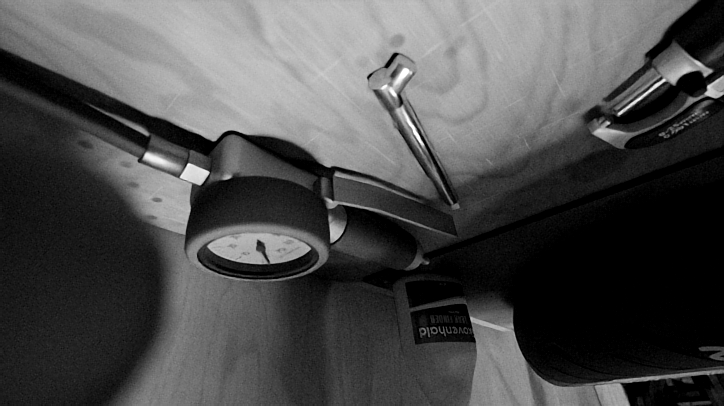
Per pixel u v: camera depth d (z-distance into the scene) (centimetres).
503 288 46.4
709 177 25.7
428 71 16.3
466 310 37.8
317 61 15.4
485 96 17.9
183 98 16.4
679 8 14.6
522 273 41.6
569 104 18.9
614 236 31.2
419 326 34.7
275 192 16.7
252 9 13.2
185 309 26.0
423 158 20.1
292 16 13.6
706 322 24.5
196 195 18.5
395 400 40.7
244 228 15.8
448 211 28.1
